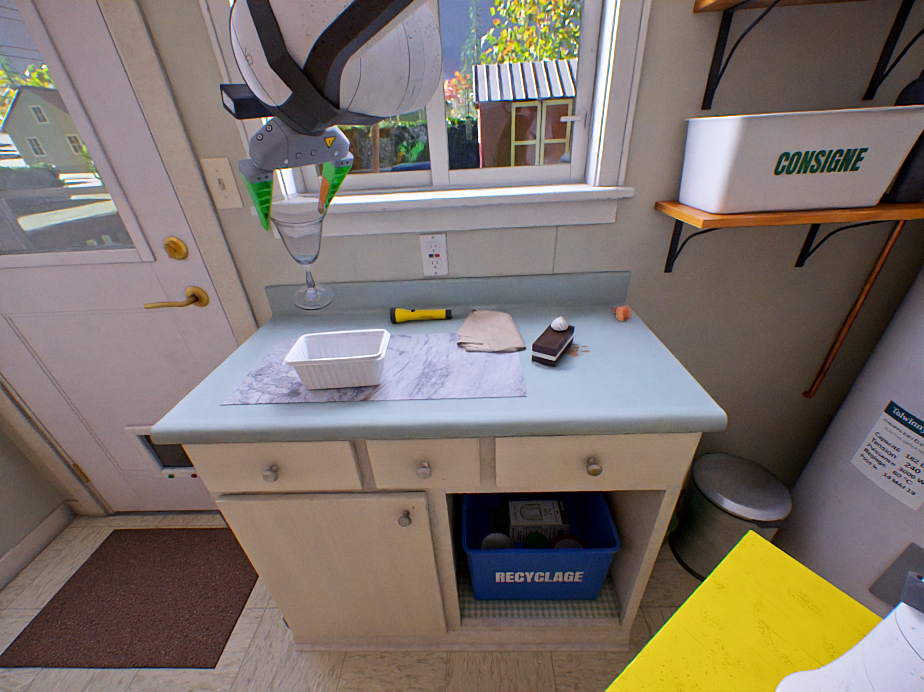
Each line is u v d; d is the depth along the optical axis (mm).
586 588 1068
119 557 1402
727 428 1272
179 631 1177
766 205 729
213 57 786
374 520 799
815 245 957
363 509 781
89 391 1256
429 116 898
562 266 998
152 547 1431
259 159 442
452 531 1102
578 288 1009
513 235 960
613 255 980
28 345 1165
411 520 796
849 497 965
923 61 765
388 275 1021
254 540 845
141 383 1234
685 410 631
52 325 1129
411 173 991
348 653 1108
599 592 1094
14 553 1358
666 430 628
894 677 262
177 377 1219
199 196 912
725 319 1067
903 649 258
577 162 941
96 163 889
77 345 1164
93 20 761
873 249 959
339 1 223
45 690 1068
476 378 743
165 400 1269
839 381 1166
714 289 1022
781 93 797
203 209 927
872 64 769
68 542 1474
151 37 767
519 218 925
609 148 842
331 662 1091
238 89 431
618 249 972
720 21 740
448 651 1098
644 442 669
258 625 1185
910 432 823
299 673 1072
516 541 1271
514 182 968
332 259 1002
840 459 994
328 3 226
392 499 763
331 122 296
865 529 934
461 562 1225
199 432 656
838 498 995
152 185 918
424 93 352
